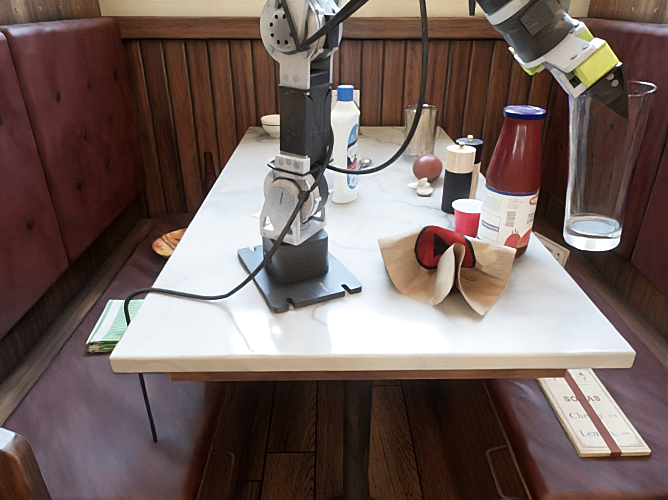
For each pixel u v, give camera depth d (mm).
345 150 917
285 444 1377
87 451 775
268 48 567
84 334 1043
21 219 929
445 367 568
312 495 1237
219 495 965
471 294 666
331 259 742
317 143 619
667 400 876
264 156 1252
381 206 955
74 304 1207
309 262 681
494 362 566
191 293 662
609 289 1276
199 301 656
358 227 868
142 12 1414
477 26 1425
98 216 1239
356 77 1500
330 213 923
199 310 637
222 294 647
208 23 1410
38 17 1090
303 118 579
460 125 1571
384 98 1529
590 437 789
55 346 1062
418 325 609
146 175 1627
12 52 921
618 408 845
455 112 1552
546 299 662
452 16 1432
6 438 603
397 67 1489
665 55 998
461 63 1487
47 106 1017
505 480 904
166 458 763
